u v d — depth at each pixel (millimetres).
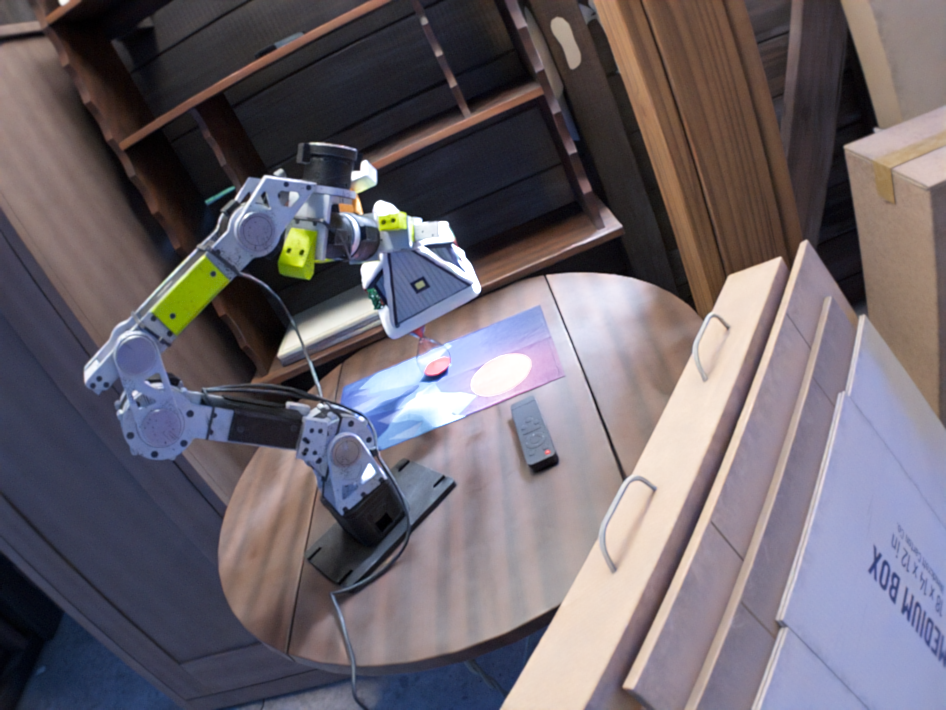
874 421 745
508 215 1634
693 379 731
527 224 1518
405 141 1274
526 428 912
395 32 1399
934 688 636
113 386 1108
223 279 682
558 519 770
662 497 599
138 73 1390
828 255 1742
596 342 1046
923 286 890
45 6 1041
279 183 691
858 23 1125
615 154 1474
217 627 1459
